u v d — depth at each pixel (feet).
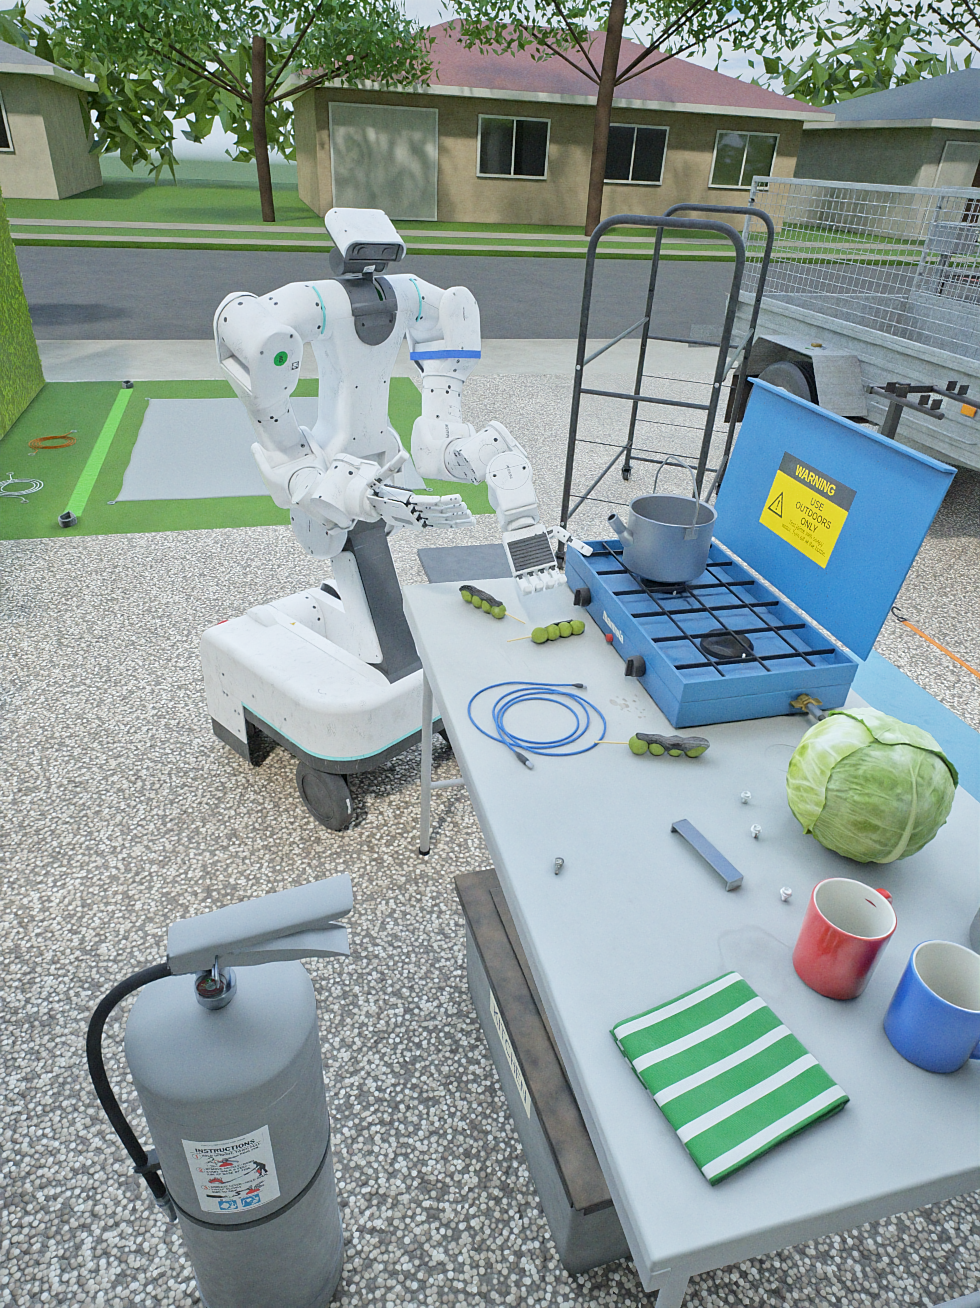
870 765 2.997
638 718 4.036
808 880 3.167
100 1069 2.931
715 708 3.935
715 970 2.793
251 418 5.250
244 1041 2.788
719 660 4.001
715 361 22.731
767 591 4.693
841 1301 3.943
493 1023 4.684
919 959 2.572
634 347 23.910
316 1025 3.038
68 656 8.472
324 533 5.777
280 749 7.333
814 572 4.366
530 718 3.995
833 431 4.256
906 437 12.327
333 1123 4.551
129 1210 4.137
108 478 12.890
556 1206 3.911
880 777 2.968
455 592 5.100
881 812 2.956
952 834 3.426
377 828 6.538
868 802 2.967
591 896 3.048
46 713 7.627
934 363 11.346
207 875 6.040
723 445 15.933
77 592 9.657
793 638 4.441
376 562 6.093
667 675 3.959
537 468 14.252
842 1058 2.537
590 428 16.517
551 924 2.929
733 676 3.872
